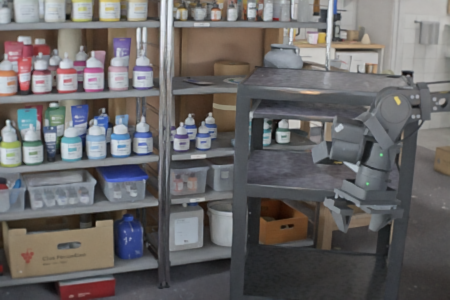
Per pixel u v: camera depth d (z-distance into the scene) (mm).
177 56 3589
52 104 2975
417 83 1109
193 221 3192
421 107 1075
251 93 2414
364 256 3037
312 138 6276
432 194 4642
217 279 3205
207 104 3728
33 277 2829
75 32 3159
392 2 6287
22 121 2805
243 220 2533
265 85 2403
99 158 2843
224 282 3174
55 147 2774
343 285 2732
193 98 3685
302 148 3217
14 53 2708
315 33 6137
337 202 1132
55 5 2608
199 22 2851
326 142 1225
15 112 3306
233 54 3719
